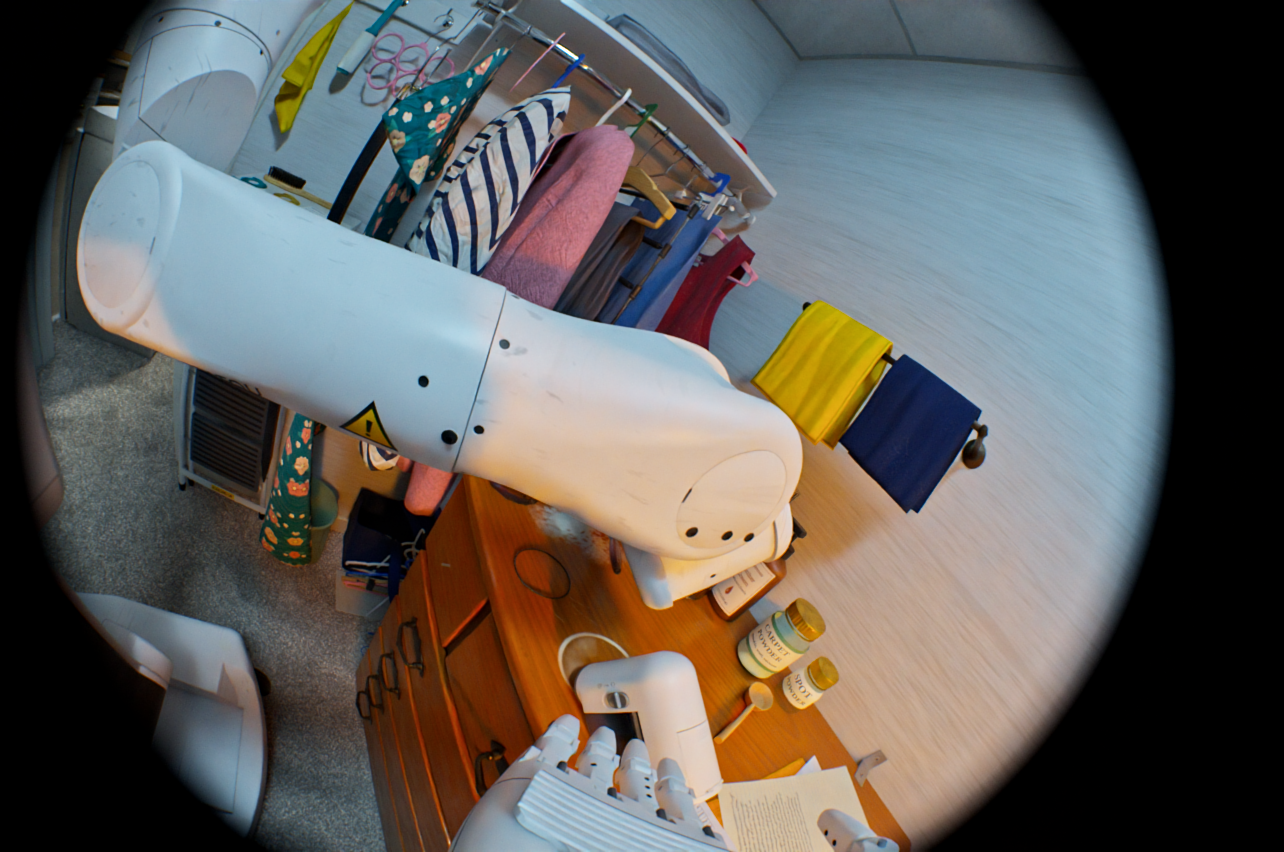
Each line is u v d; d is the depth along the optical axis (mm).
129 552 399
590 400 135
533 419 132
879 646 333
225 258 86
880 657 322
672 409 137
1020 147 296
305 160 637
